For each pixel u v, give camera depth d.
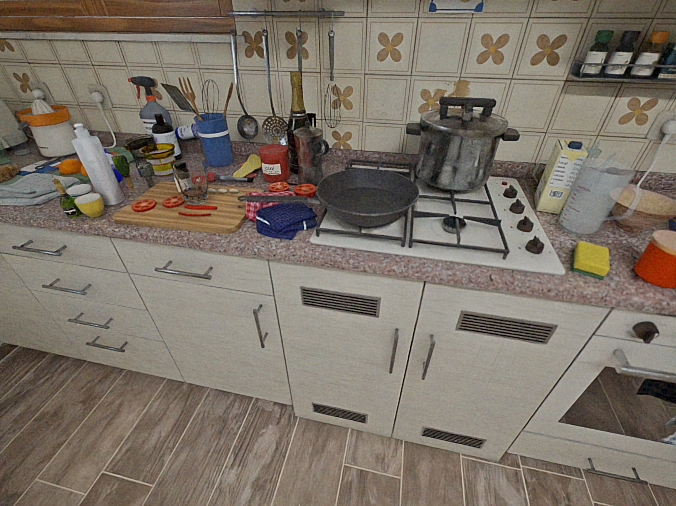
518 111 1.022
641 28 0.850
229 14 0.991
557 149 0.865
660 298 0.653
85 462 1.218
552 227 0.866
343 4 0.955
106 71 1.233
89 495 1.135
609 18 0.852
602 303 0.674
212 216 0.882
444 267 0.732
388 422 1.202
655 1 0.816
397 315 0.855
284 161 1.059
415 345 0.911
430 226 0.856
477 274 0.713
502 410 1.006
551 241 0.814
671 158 1.009
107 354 1.367
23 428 1.318
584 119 0.997
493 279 0.700
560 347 0.800
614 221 0.890
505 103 1.016
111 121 1.358
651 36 0.822
